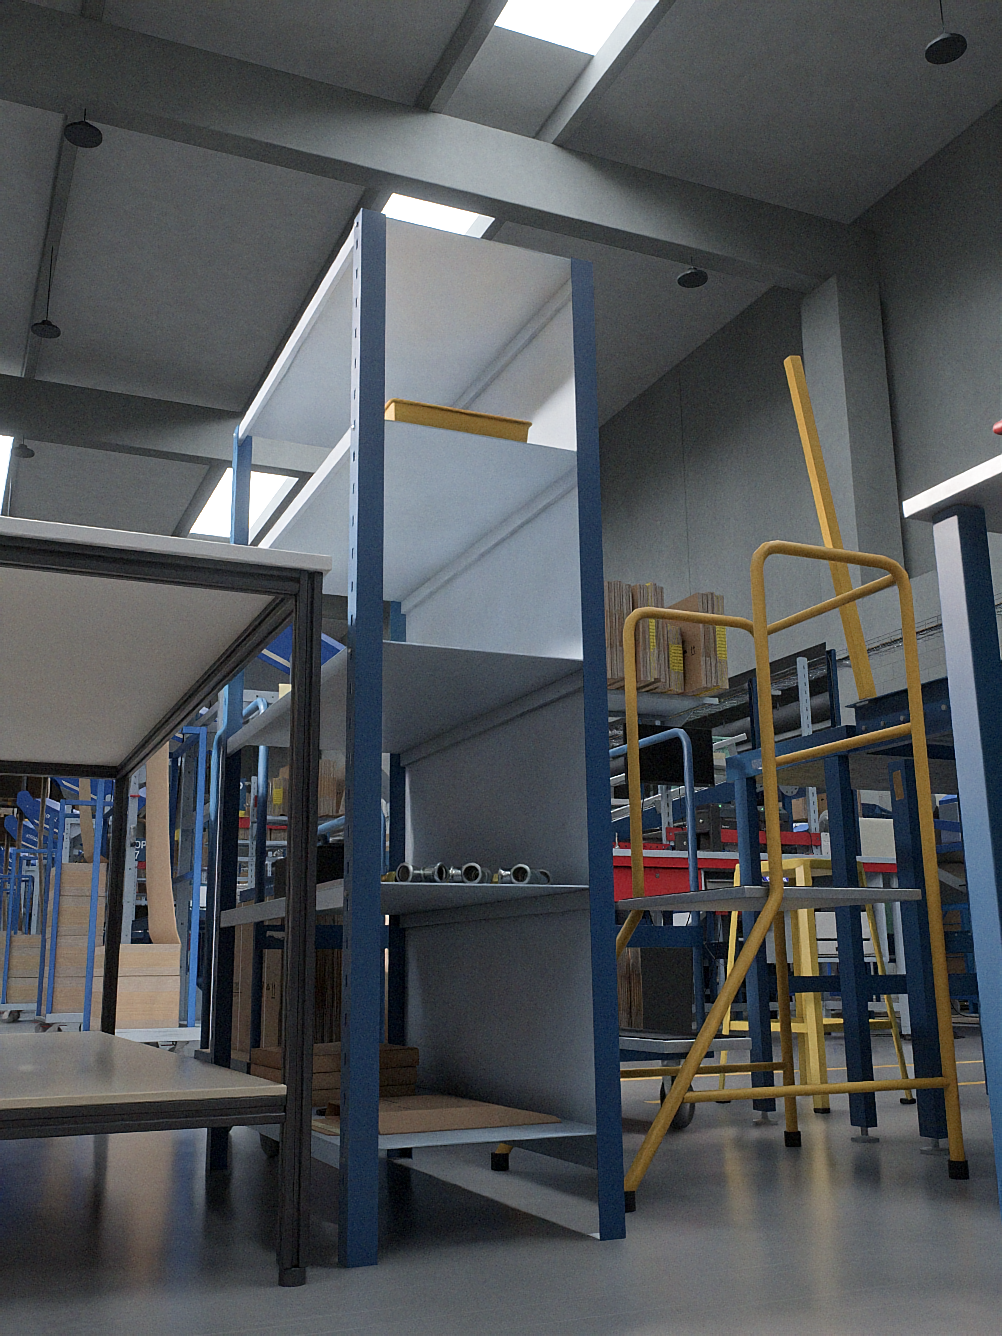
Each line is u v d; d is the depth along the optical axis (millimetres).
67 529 1586
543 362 2246
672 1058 2925
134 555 1623
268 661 5783
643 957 5895
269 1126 2011
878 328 17536
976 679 1314
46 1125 1445
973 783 1303
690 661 6424
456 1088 2333
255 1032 2574
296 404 2610
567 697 2049
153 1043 5850
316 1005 2667
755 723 8759
